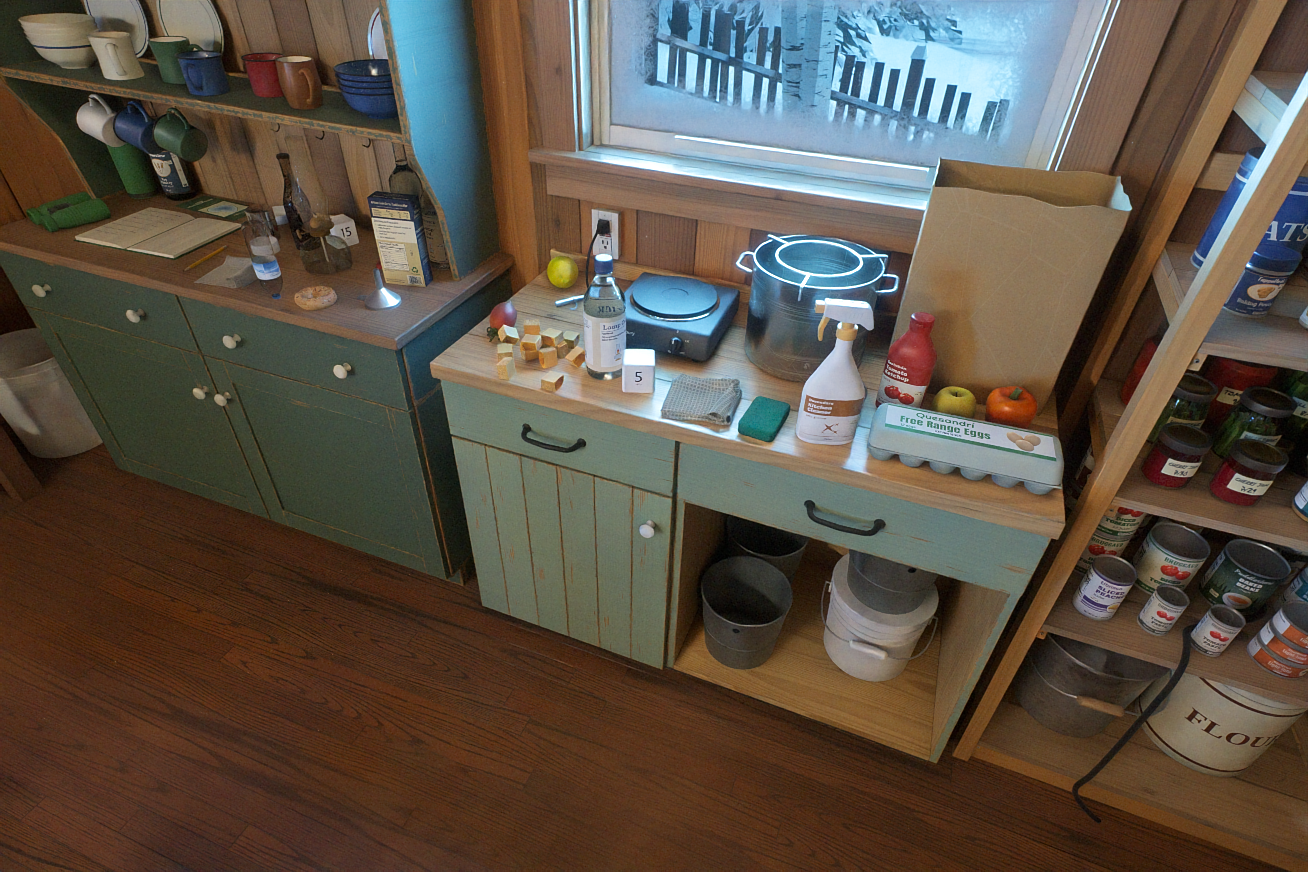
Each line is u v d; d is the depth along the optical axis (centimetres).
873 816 165.6
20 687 187.1
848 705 175.9
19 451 260.3
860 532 129.1
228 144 206.4
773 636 176.5
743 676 181.5
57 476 250.3
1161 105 125.5
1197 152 123.7
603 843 159.4
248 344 177.7
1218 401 137.0
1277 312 113.2
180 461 224.8
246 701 184.7
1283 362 103.5
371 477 191.9
